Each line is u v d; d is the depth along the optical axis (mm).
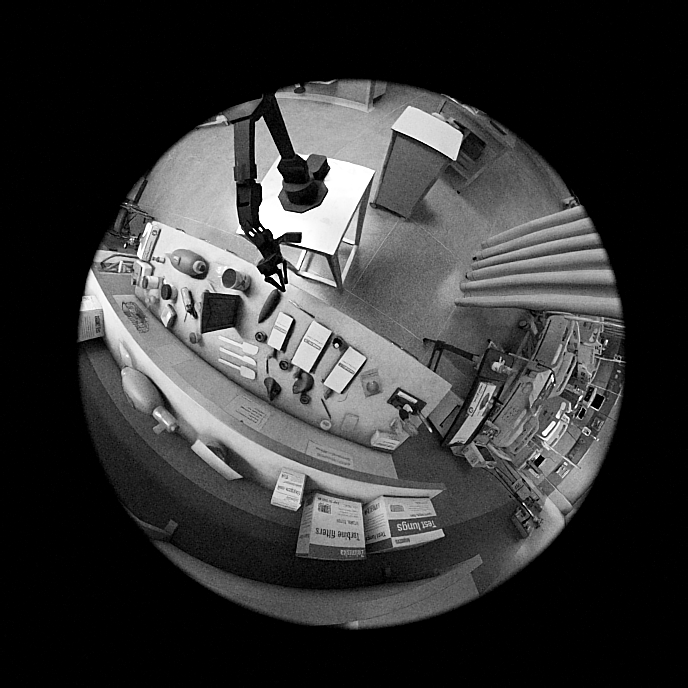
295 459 286
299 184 321
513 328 1552
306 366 615
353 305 1429
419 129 271
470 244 1226
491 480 985
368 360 647
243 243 1157
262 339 580
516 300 551
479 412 757
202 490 211
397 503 341
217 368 630
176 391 230
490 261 828
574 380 1645
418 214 1142
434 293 1410
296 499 236
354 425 726
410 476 721
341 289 1344
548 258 334
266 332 592
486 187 915
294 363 609
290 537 236
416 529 259
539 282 405
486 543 291
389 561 237
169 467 185
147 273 379
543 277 371
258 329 586
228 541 142
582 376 1297
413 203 868
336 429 756
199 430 266
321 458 580
